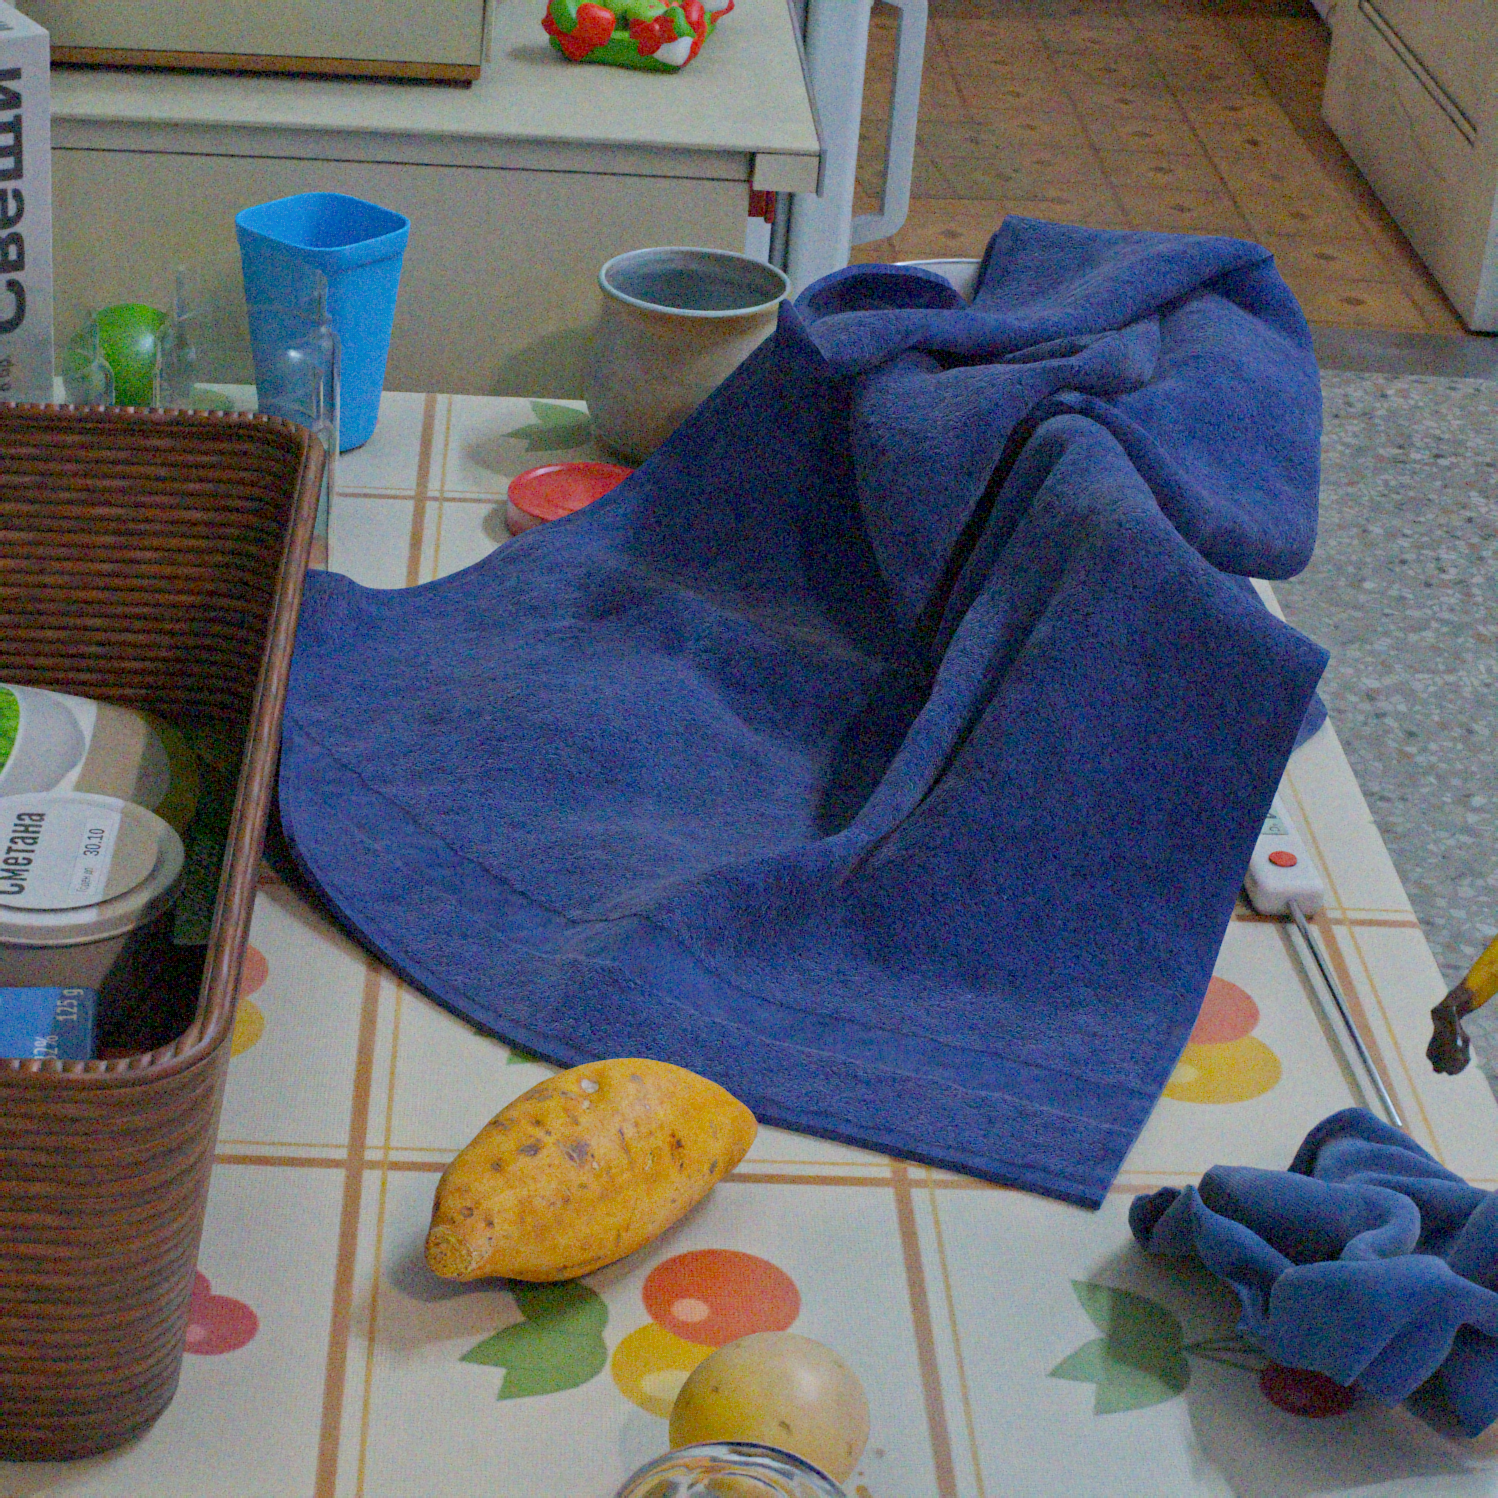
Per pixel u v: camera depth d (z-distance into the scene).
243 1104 0.963
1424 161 4.074
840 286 1.287
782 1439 0.792
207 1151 0.787
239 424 1.085
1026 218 1.357
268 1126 0.954
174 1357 0.819
